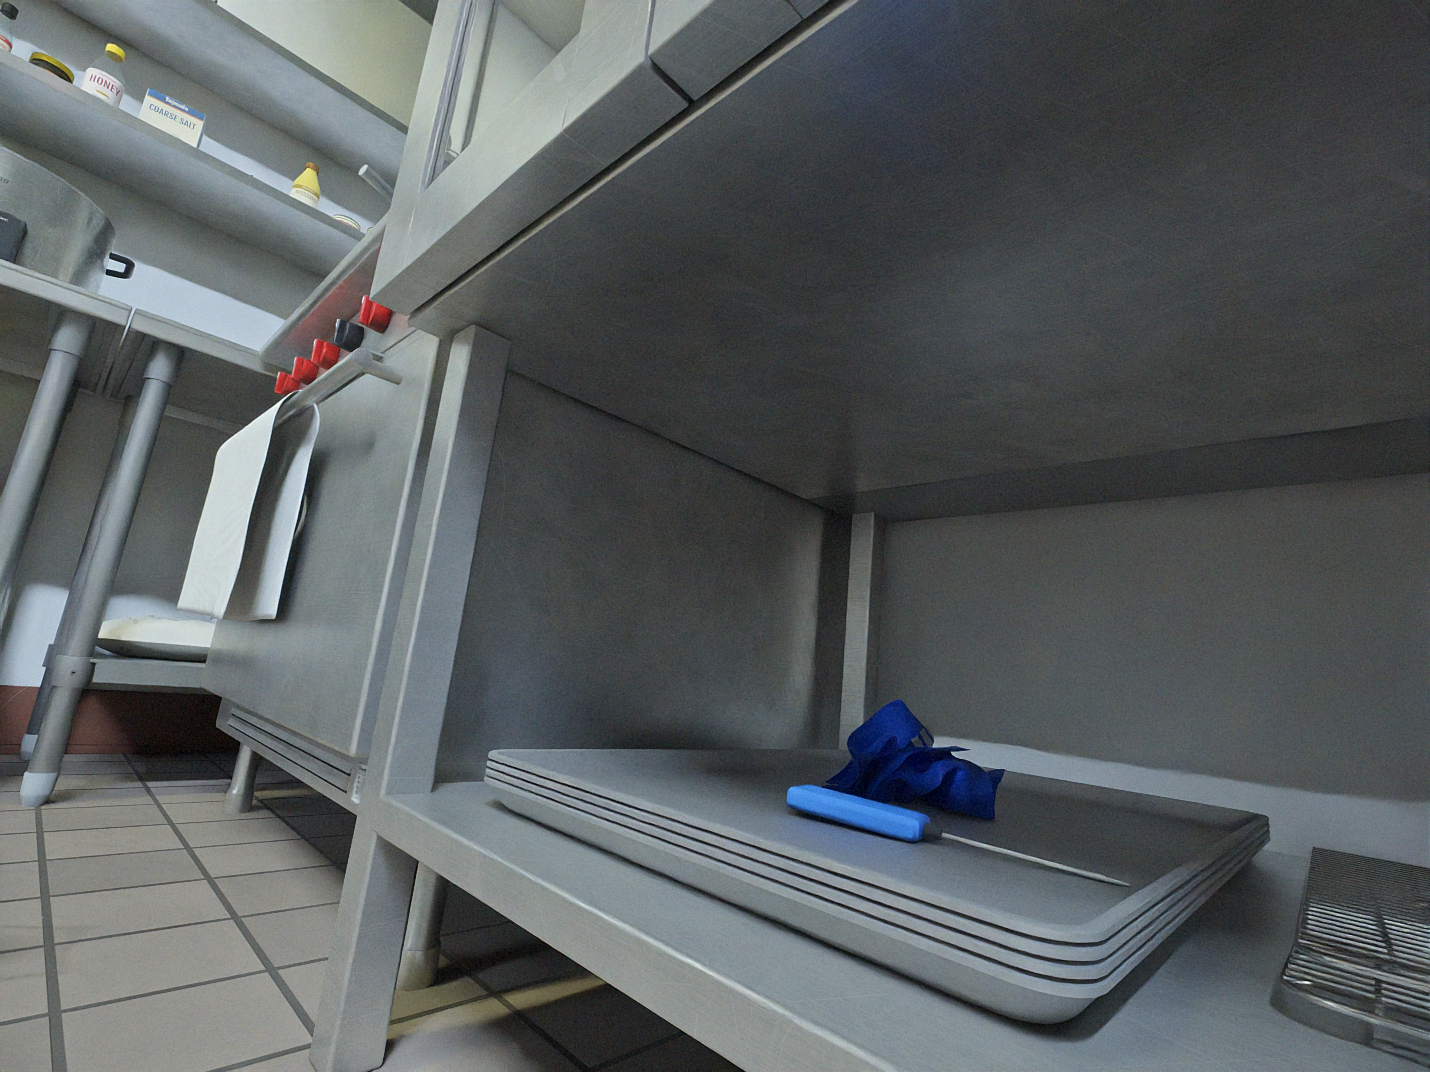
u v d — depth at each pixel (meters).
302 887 0.898
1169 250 0.443
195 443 1.793
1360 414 0.634
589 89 0.390
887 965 0.302
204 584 0.976
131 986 0.613
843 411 0.752
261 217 1.756
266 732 0.994
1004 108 0.351
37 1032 0.533
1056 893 0.381
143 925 0.737
